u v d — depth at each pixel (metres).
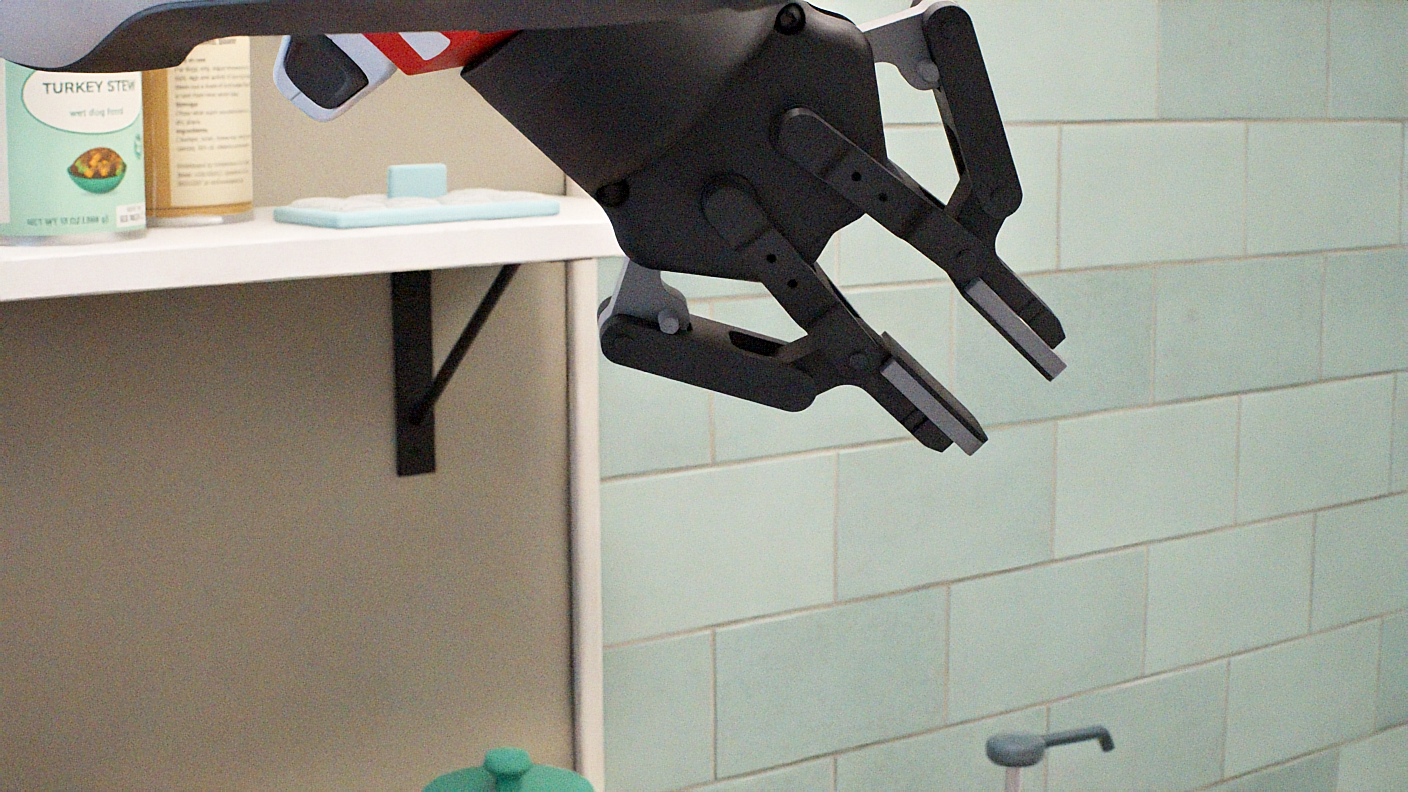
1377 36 1.698
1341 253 1.705
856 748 1.476
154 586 1.178
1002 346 1.501
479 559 1.295
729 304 1.363
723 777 1.411
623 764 1.364
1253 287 1.645
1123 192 1.550
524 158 1.276
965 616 1.515
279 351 1.203
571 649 1.342
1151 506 1.611
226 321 1.182
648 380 1.336
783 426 1.401
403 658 1.274
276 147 1.185
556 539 1.325
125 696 1.176
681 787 1.393
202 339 1.175
